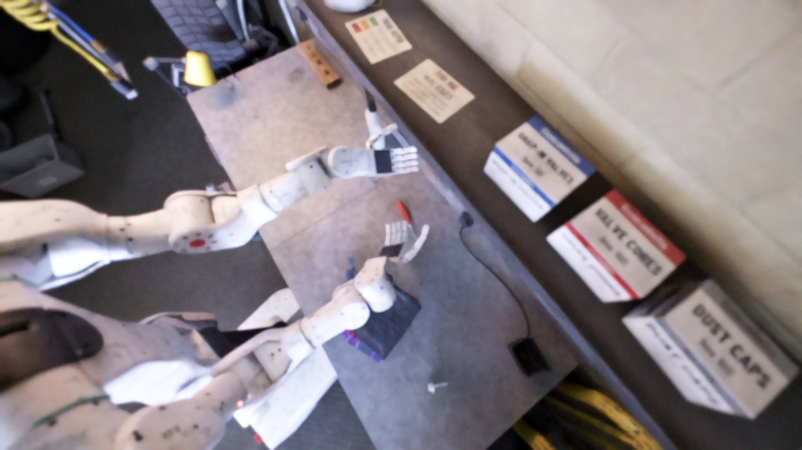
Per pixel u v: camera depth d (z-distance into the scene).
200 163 2.138
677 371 0.332
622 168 0.416
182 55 2.513
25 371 0.363
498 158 0.396
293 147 1.140
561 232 0.372
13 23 2.308
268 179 1.089
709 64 0.277
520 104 0.495
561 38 0.386
